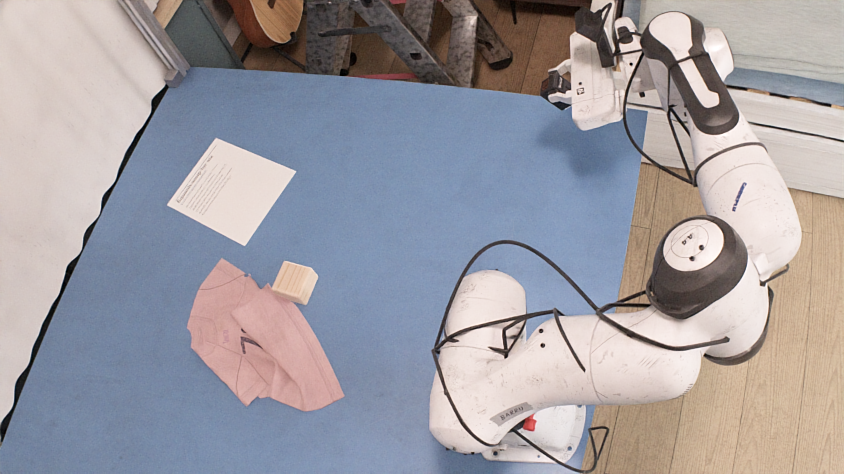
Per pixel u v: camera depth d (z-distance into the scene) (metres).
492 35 2.270
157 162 1.645
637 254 1.986
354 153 1.510
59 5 1.342
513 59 2.442
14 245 1.379
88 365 1.411
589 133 1.398
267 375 1.302
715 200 0.751
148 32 1.609
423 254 1.353
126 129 1.676
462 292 0.889
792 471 1.589
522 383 0.772
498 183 1.390
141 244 1.533
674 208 2.026
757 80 1.638
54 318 1.496
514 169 1.397
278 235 1.453
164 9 1.796
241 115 1.649
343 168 1.497
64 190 1.488
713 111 0.769
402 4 2.714
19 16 1.256
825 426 1.617
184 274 1.463
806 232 1.884
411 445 1.180
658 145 1.977
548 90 1.117
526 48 2.454
